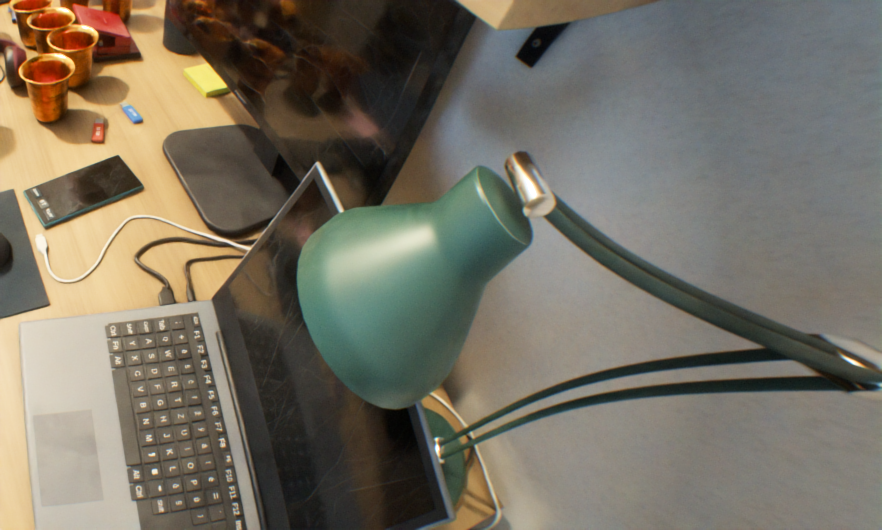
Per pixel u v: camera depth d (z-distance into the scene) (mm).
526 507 464
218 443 531
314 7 469
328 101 496
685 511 355
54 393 564
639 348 344
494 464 502
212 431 539
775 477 318
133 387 568
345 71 458
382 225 249
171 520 482
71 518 484
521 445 460
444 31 324
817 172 275
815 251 281
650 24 305
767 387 253
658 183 315
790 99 275
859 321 279
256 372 530
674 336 327
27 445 531
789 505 319
